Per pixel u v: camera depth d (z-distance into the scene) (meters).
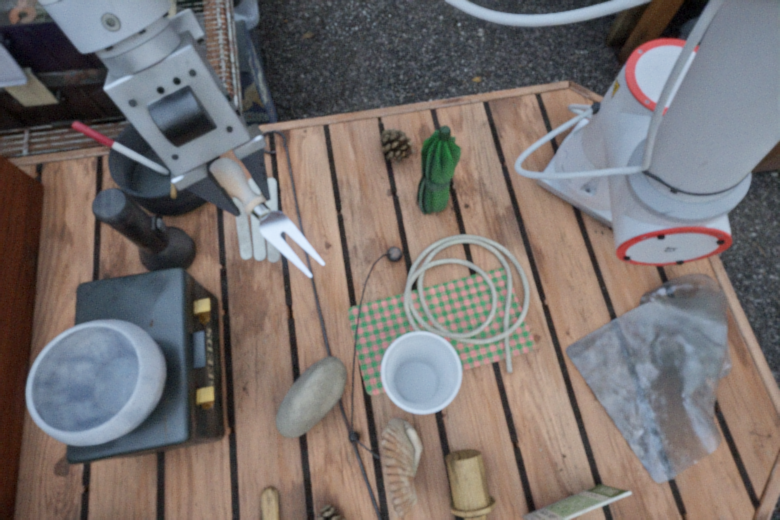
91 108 0.811
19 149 0.834
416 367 0.685
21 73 0.695
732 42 0.334
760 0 0.302
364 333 0.707
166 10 0.369
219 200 0.484
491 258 0.750
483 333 0.707
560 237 0.762
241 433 0.661
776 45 0.312
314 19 1.968
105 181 0.796
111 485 0.640
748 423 0.668
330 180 0.797
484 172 0.803
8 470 0.628
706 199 0.486
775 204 1.682
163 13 0.365
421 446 0.633
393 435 0.601
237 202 0.780
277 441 0.658
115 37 0.350
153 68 0.381
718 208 0.494
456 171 0.804
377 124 0.836
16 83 0.698
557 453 0.653
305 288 0.733
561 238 0.762
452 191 0.791
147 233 0.645
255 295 0.729
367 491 0.637
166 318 0.580
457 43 1.930
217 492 0.637
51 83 0.800
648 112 0.575
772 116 0.364
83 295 0.589
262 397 0.678
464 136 0.827
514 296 0.727
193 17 0.449
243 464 0.648
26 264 0.719
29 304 0.711
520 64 1.885
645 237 0.544
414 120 0.838
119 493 0.637
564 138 0.825
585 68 1.879
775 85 0.337
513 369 0.692
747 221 1.657
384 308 0.720
